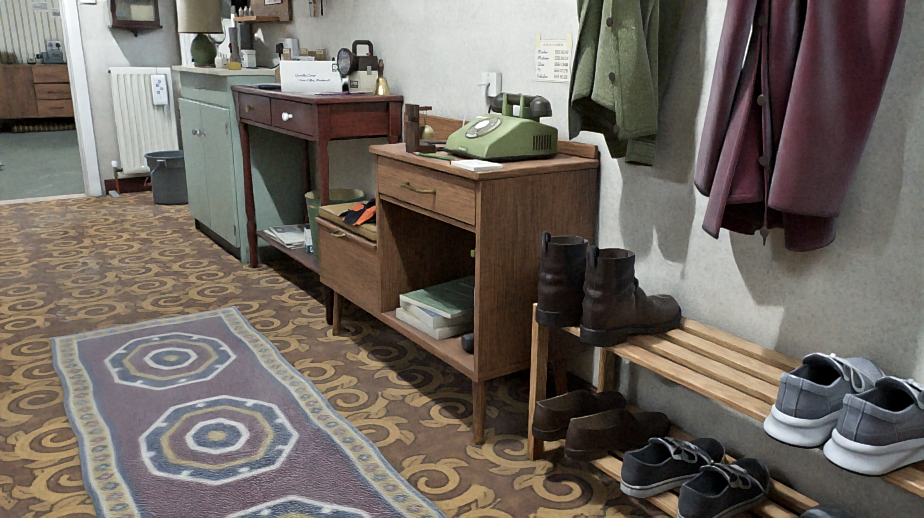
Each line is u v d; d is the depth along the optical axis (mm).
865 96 1171
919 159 1189
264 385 2125
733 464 1462
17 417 1940
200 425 1896
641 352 1436
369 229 2103
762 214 1359
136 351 2352
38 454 1766
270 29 3492
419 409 2004
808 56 1139
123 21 4540
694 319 1625
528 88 1978
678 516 1343
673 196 1621
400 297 2086
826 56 1149
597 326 1446
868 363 1245
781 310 1441
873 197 1259
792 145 1175
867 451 1017
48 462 1733
